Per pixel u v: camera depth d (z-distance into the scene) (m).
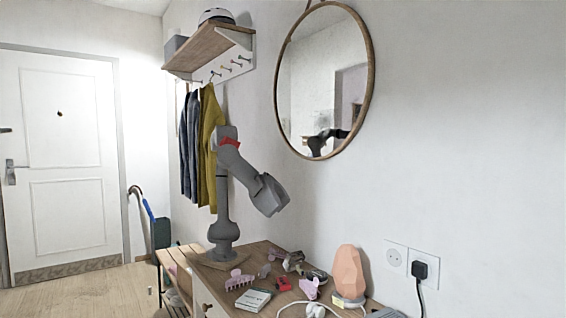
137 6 2.805
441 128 0.702
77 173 2.752
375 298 0.902
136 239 3.107
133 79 2.960
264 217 1.463
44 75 2.559
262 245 1.346
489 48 0.610
